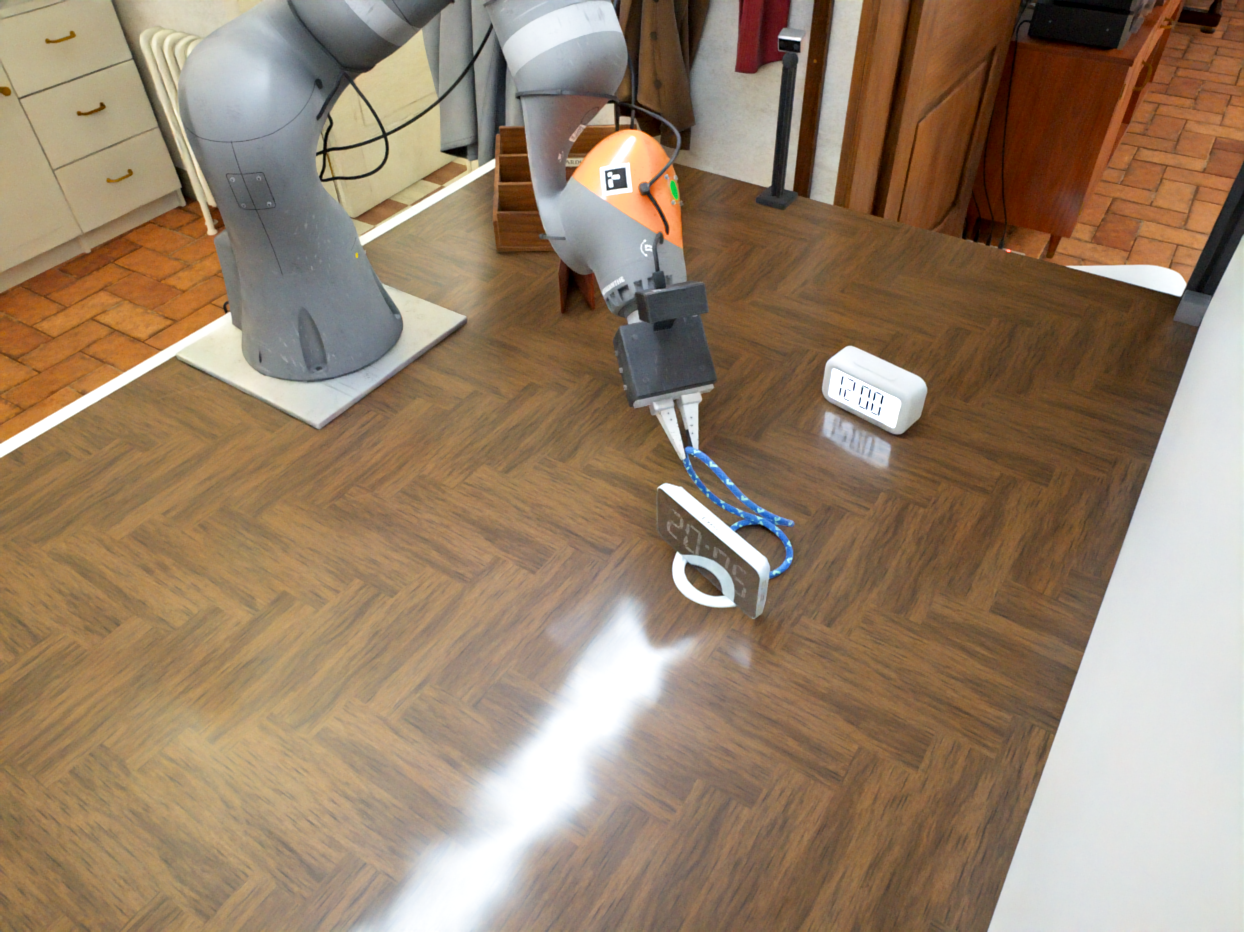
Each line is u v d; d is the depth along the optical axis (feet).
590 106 3.406
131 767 2.923
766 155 7.325
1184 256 10.761
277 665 3.200
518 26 3.251
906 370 4.388
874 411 4.047
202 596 3.435
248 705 3.083
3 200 10.167
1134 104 12.249
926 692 3.074
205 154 3.622
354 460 3.981
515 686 3.119
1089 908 1.369
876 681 3.109
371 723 3.024
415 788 2.852
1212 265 4.552
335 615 3.357
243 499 3.815
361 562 3.546
